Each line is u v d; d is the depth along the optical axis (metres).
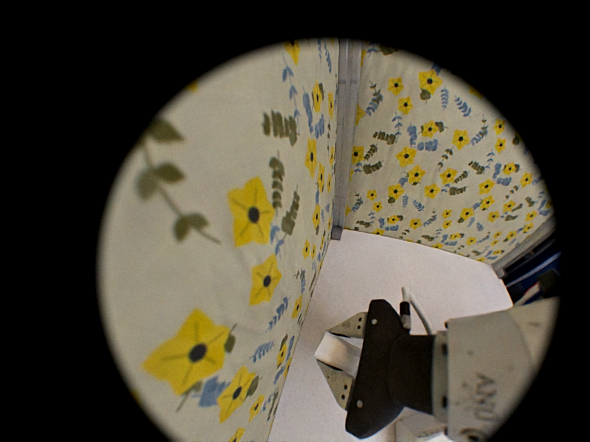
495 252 0.324
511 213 0.198
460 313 0.273
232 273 0.067
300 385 0.202
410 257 0.395
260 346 0.109
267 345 0.124
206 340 0.051
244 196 0.062
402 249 0.417
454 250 0.402
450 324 0.055
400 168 0.257
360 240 0.441
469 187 0.220
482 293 0.303
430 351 0.057
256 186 0.069
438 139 0.171
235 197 0.056
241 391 0.079
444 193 0.264
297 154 0.101
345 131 0.203
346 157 0.246
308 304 0.297
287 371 0.213
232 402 0.067
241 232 0.068
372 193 0.337
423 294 0.314
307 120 0.093
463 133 0.136
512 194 0.163
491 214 0.238
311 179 0.153
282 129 0.069
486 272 0.356
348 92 0.136
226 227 0.056
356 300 0.309
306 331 0.266
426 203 0.308
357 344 0.249
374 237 0.452
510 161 0.115
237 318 0.076
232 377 0.070
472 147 0.147
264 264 0.099
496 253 0.325
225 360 0.065
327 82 0.091
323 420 0.163
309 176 0.144
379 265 0.374
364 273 0.357
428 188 0.272
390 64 0.081
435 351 0.053
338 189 0.320
